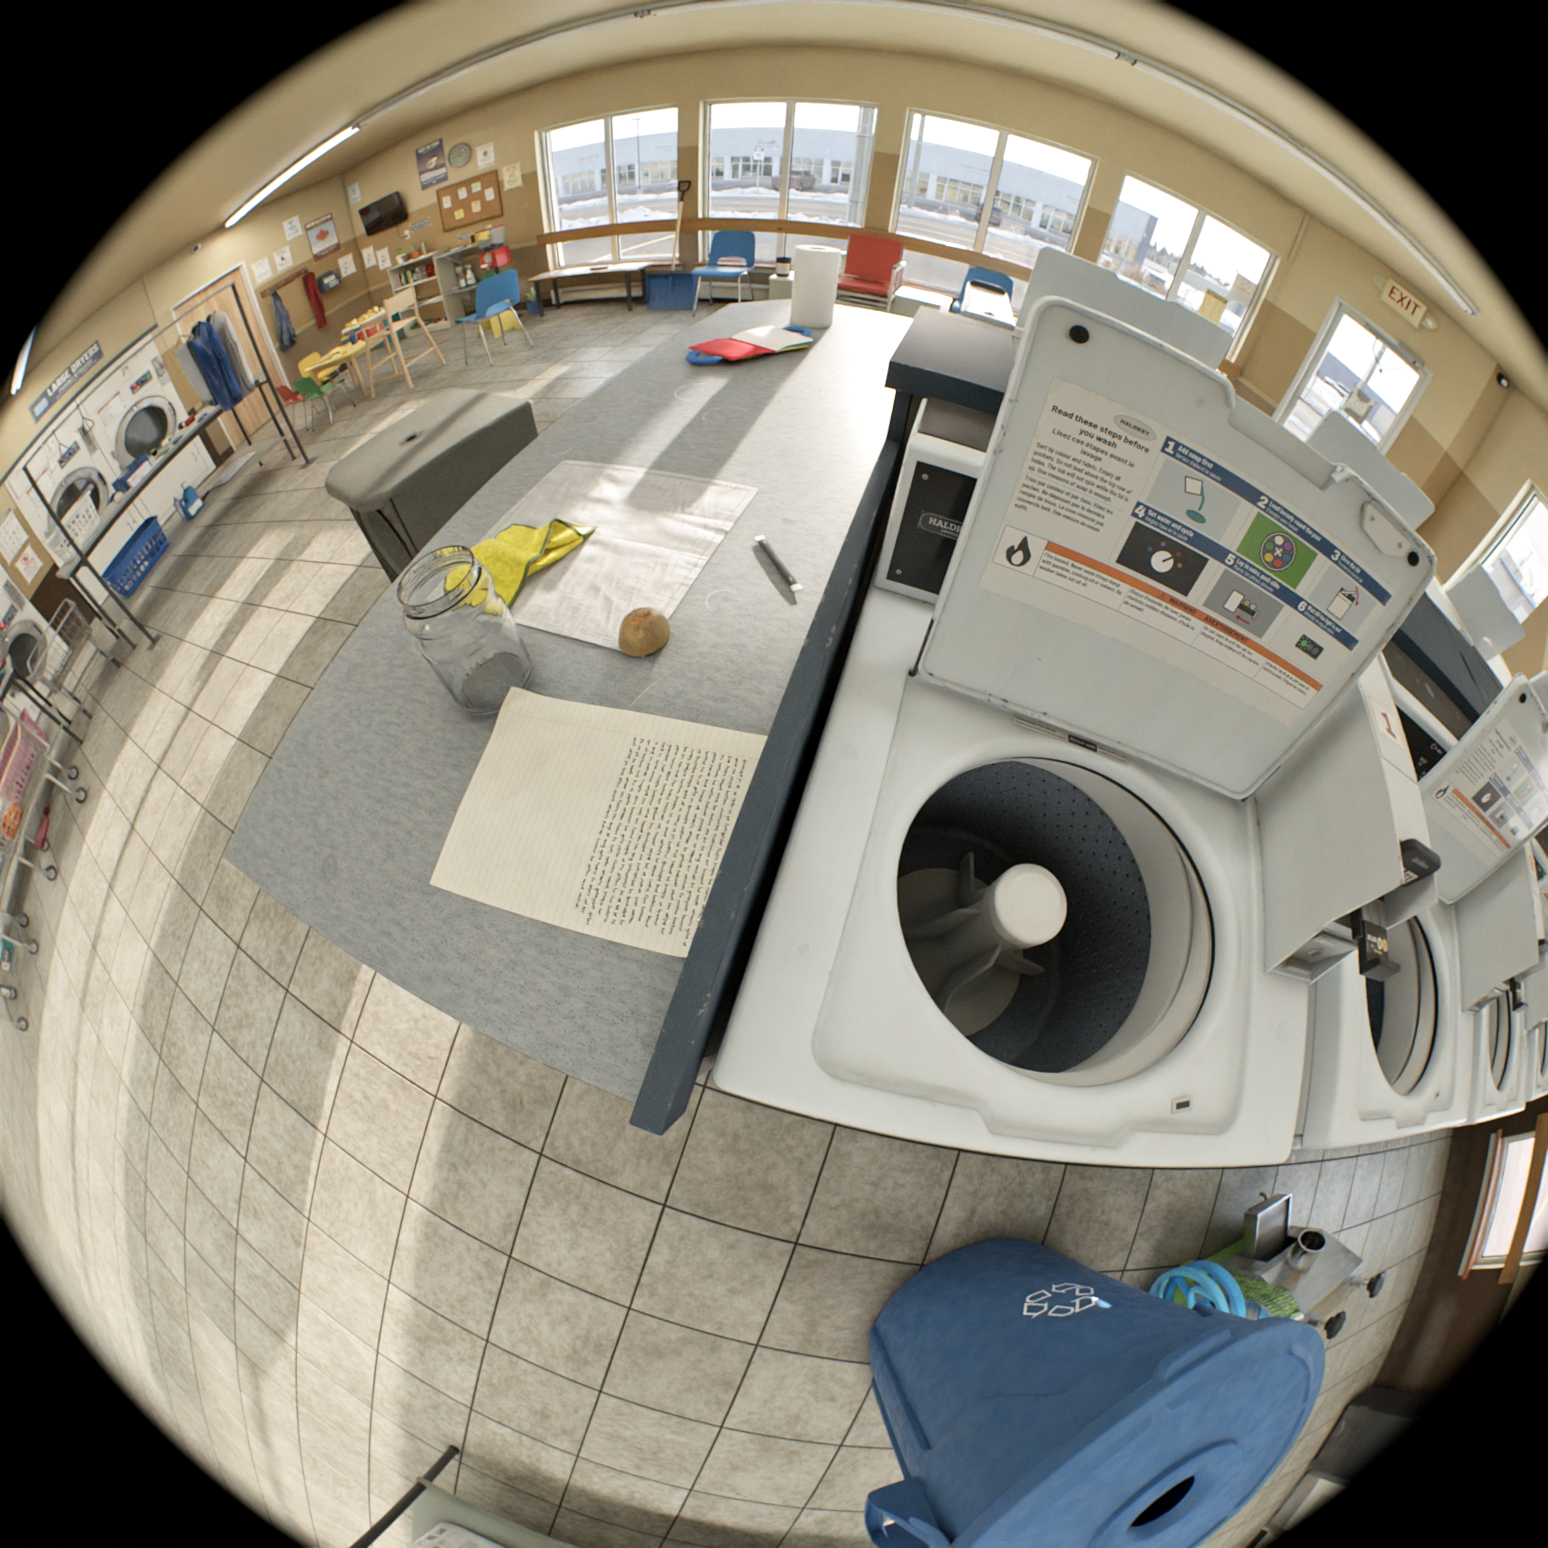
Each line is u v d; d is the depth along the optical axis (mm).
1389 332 972
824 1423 764
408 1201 949
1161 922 618
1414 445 1373
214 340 1033
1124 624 427
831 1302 946
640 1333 875
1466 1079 322
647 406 811
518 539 629
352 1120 1018
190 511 1860
